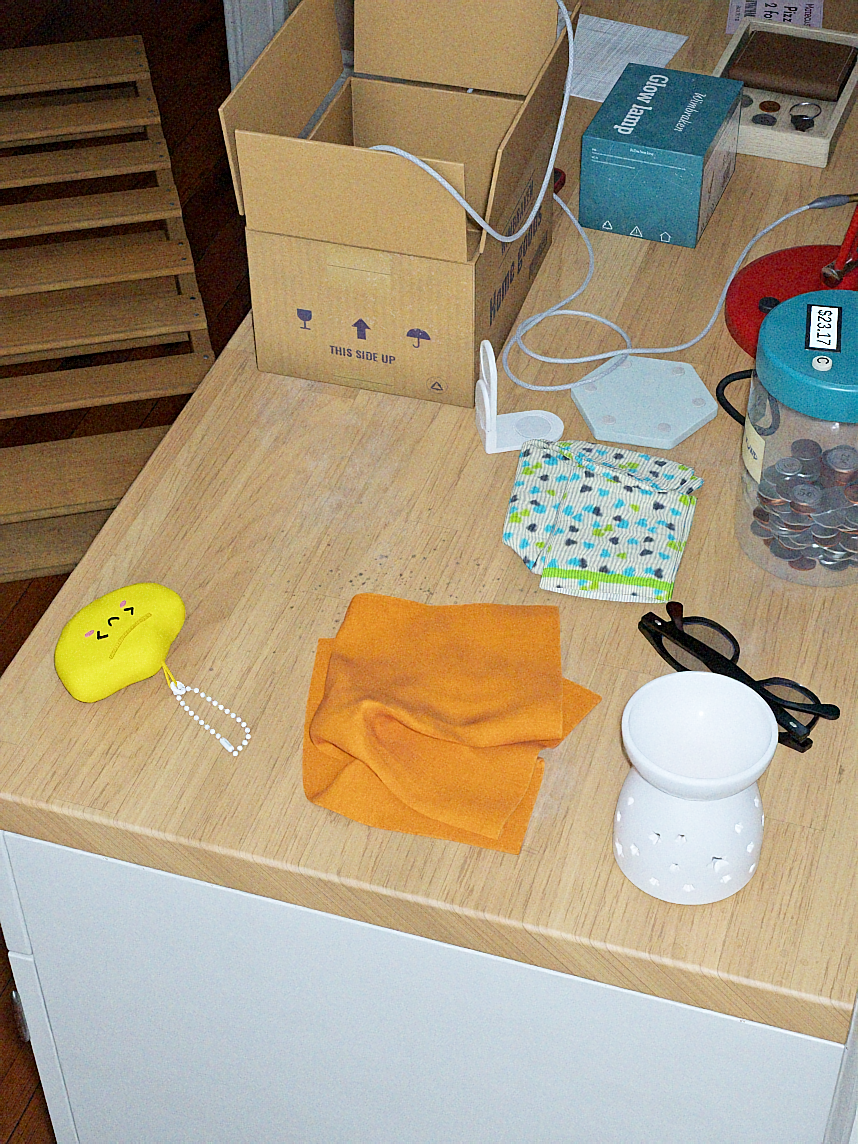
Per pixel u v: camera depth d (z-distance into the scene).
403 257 1.363
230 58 3.122
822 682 1.225
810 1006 1.055
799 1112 1.121
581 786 1.163
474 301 1.372
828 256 1.544
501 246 1.419
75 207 2.866
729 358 1.478
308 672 1.237
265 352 1.457
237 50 3.107
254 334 1.453
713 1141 1.168
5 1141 1.850
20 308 2.840
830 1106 1.108
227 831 1.141
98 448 2.448
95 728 1.203
